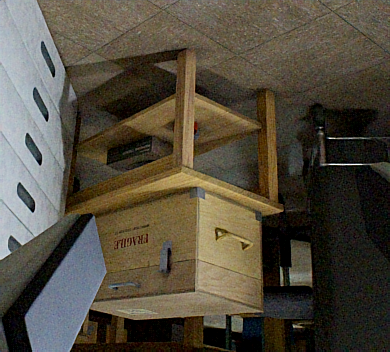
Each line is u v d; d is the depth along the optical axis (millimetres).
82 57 1886
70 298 64
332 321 1689
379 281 1694
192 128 1673
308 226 2819
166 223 1710
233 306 1642
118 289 1782
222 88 1954
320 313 1840
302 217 2975
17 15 1473
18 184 1488
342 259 1750
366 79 1807
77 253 70
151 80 1962
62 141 1912
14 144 1460
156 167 1717
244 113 2087
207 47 1755
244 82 1905
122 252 1827
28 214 1575
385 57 1695
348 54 1703
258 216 1773
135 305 1811
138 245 1777
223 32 1680
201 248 1594
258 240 1741
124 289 1760
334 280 1733
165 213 1729
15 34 1460
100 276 78
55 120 1827
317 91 1901
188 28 1683
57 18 1714
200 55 1797
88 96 2111
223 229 1667
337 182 1860
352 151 1892
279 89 1917
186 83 1719
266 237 3001
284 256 2819
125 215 1878
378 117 2002
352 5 1514
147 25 1693
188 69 1743
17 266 59
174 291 1593
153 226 1752
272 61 1780
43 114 1747
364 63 1734
